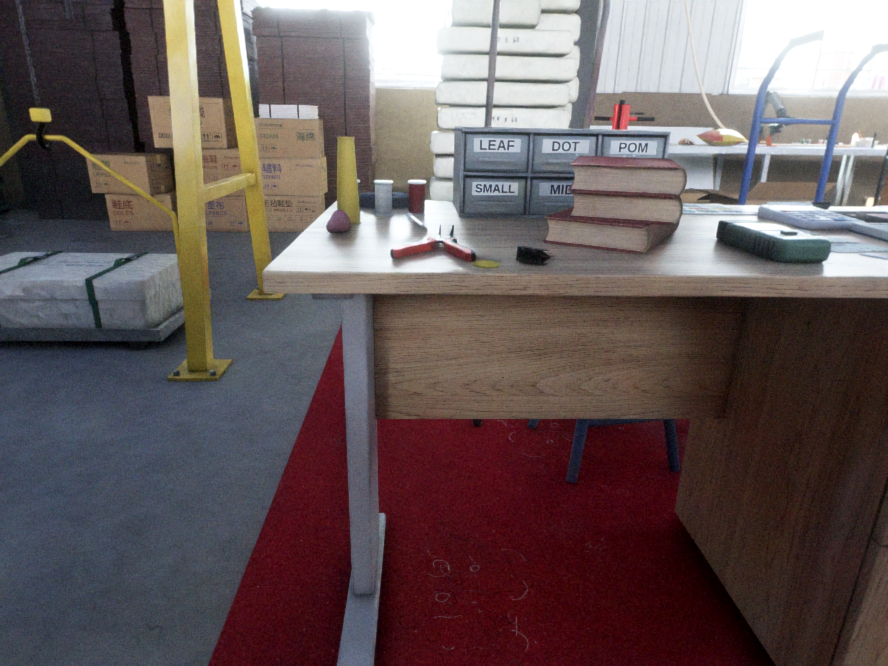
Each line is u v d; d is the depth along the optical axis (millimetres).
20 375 2171
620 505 1496
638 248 739
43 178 5256
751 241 753
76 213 5382
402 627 1123
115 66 4975
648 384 1171
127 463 1636
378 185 972
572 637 1109
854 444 844
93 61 4952
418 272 629
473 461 1676
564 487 1565
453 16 4007
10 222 4500
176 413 1916
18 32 4861
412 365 1138
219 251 4237
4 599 1173
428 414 1175
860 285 651
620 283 640
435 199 4388
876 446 804
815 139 6158
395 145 6016
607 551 1334
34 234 4687
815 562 925
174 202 4943
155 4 4826
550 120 4225
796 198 4321
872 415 811
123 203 4828
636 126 6028
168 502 1475
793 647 979
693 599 1205
